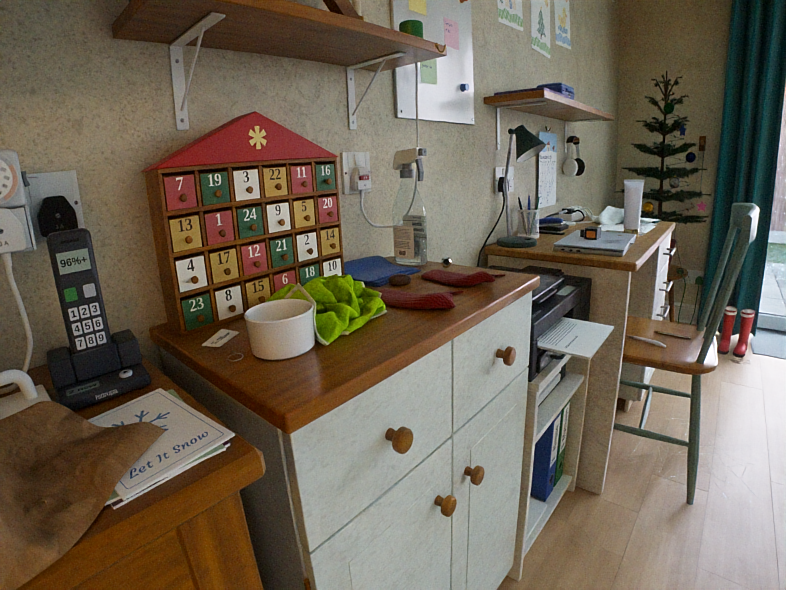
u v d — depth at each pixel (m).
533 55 1.615
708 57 2.306
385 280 0.843
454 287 0.791
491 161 1.446
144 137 0.617
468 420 0.720
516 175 1.607
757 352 2.192
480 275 0.776
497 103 1.350
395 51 0.806
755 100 2.148
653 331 1.448
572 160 1.938
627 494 1.326
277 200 0.752
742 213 1.224
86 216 0.568
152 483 0.298
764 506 1.186
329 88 0.883
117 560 0.259
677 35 2.386
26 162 0.499
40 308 0.535
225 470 0.326
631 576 1.032
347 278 0.688
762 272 2.252
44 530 0.241
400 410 0.559
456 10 1.169
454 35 1.175
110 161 0.583
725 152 2.237
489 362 0.742
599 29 2.264
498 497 0.869
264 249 0.703
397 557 0.602
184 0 0.469
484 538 0.848
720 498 1.245
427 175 1.182
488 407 0.765
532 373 0.920
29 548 0.221
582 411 1.291
